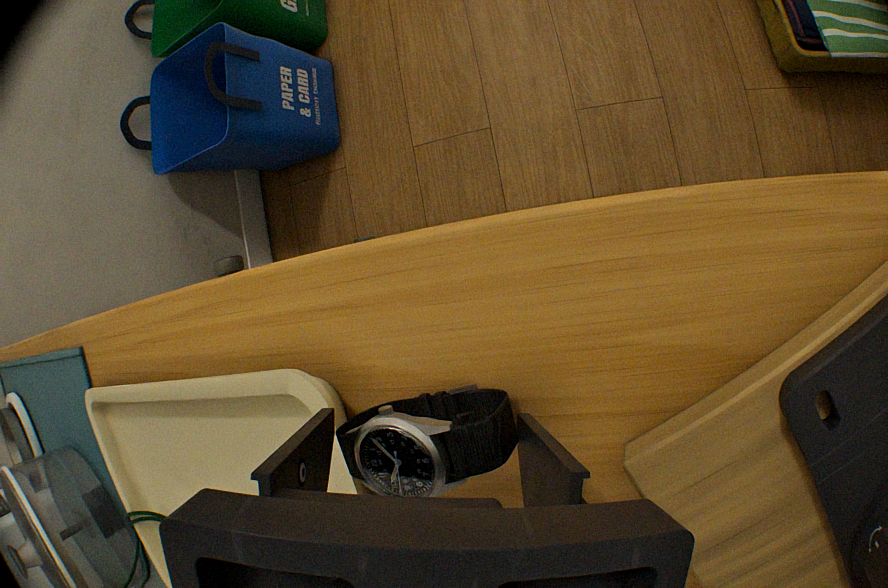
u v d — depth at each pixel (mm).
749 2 740
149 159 890
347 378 210
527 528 82
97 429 289
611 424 174
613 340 168
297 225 1233
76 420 349
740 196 142
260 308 220
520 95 972
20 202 569
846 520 121
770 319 146
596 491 182
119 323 276
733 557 149
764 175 832
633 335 165
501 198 1038
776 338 147
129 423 293
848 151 742
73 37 619
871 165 724
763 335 148
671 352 162
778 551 142
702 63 822
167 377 263
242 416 237
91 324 296
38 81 561
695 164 882
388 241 190
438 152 1062
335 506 88
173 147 919
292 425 224
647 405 168
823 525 134
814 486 134
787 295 142
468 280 182
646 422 170
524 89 966
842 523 122
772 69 767
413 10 1001
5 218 537
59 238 667
